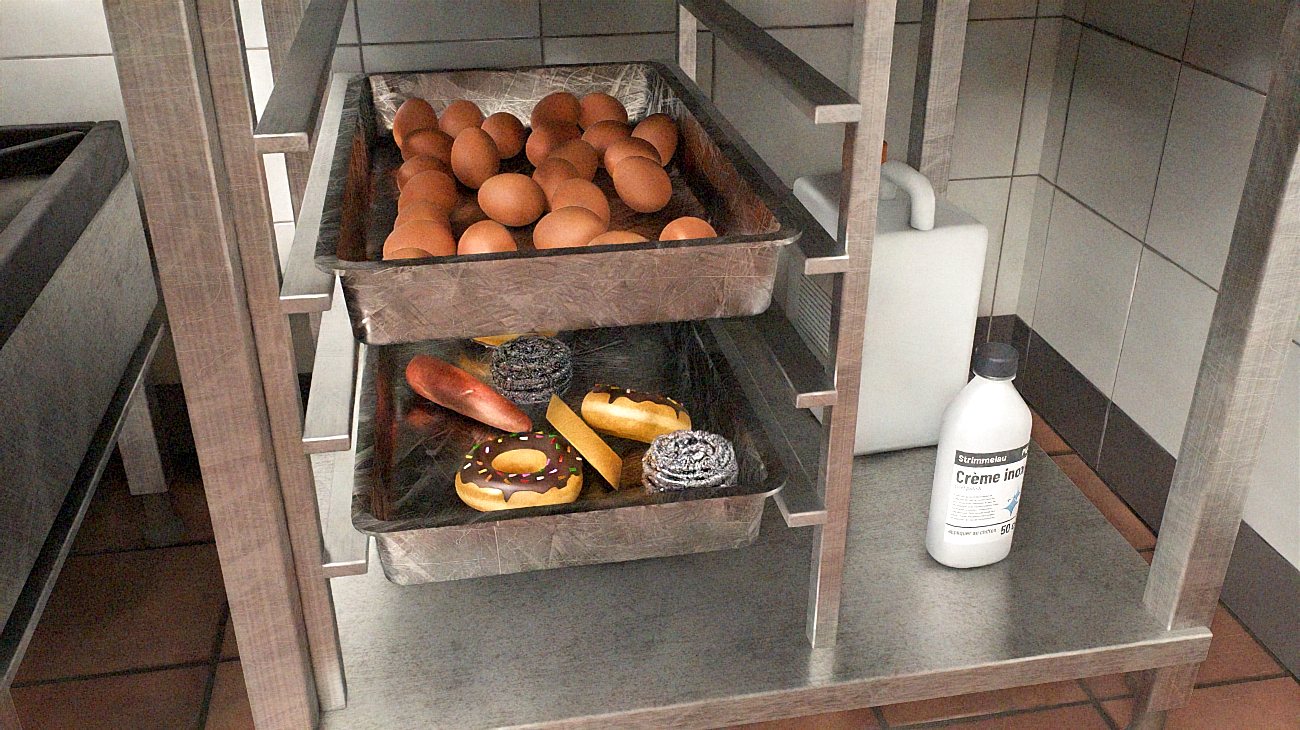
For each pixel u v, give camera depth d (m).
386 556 0.844
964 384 1.157
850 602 0.967
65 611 1.206
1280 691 1.097
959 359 1.140
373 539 1.048
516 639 0.928
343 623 0.945
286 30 1.157
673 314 0.795
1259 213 0.789
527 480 0.916
